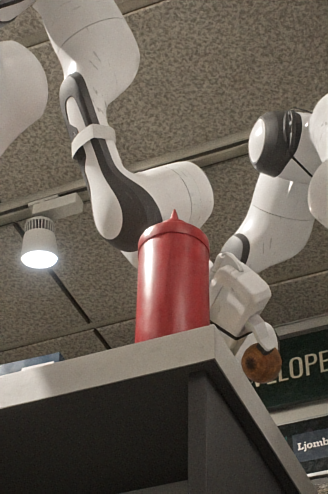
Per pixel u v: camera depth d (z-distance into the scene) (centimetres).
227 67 289.4
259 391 355.9
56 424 102.7
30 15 277.6
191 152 308.9
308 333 363.5
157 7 275.1
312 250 345.2
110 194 135.5
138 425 102.7
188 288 107.6
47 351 388.4
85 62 141.9
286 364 358.7
